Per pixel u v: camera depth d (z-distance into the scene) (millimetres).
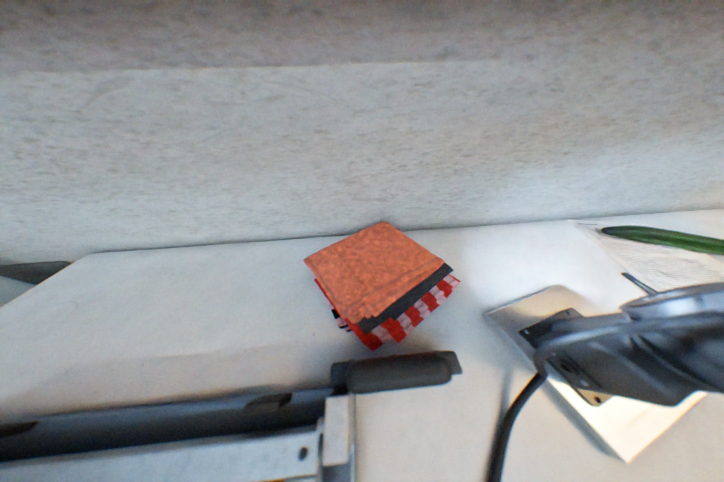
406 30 137
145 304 258
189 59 140
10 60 132
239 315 242
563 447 146
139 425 151
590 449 145
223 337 220
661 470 137
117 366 199
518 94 180
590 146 241
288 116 180
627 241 334
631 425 147
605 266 290
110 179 222
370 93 169
